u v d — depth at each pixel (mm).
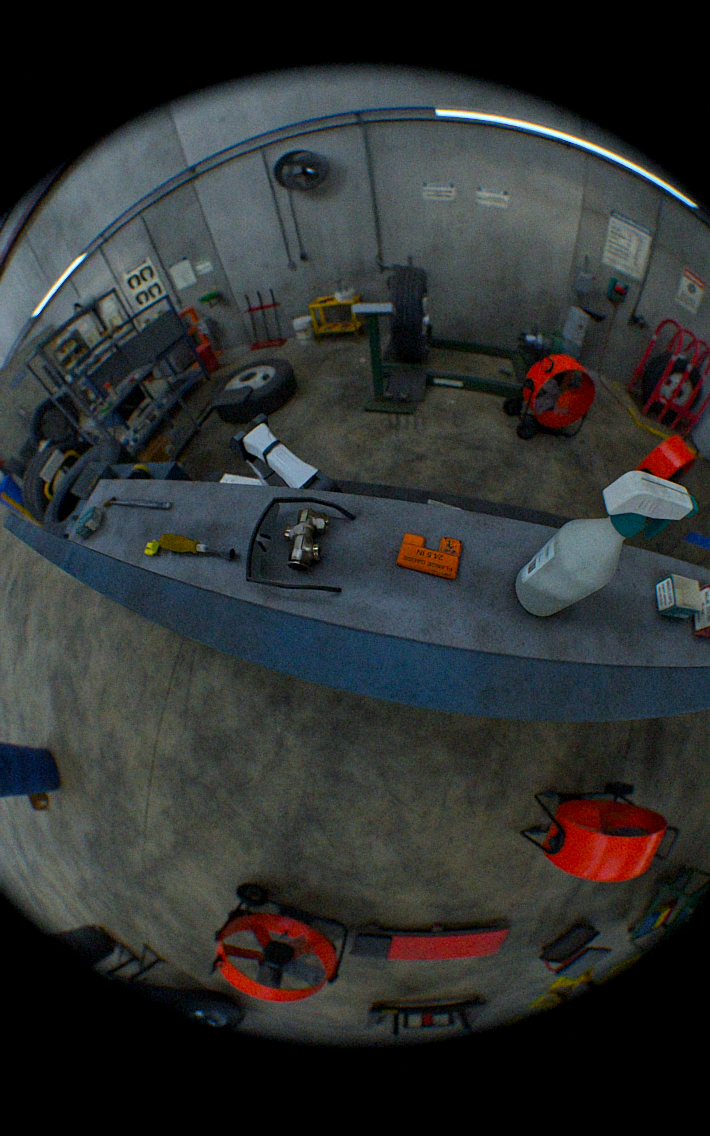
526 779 1131
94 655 1736
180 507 532
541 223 1225
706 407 1570
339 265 2431
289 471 572
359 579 418
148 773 1306
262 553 457
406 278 1671
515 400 2079
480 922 656
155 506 535
